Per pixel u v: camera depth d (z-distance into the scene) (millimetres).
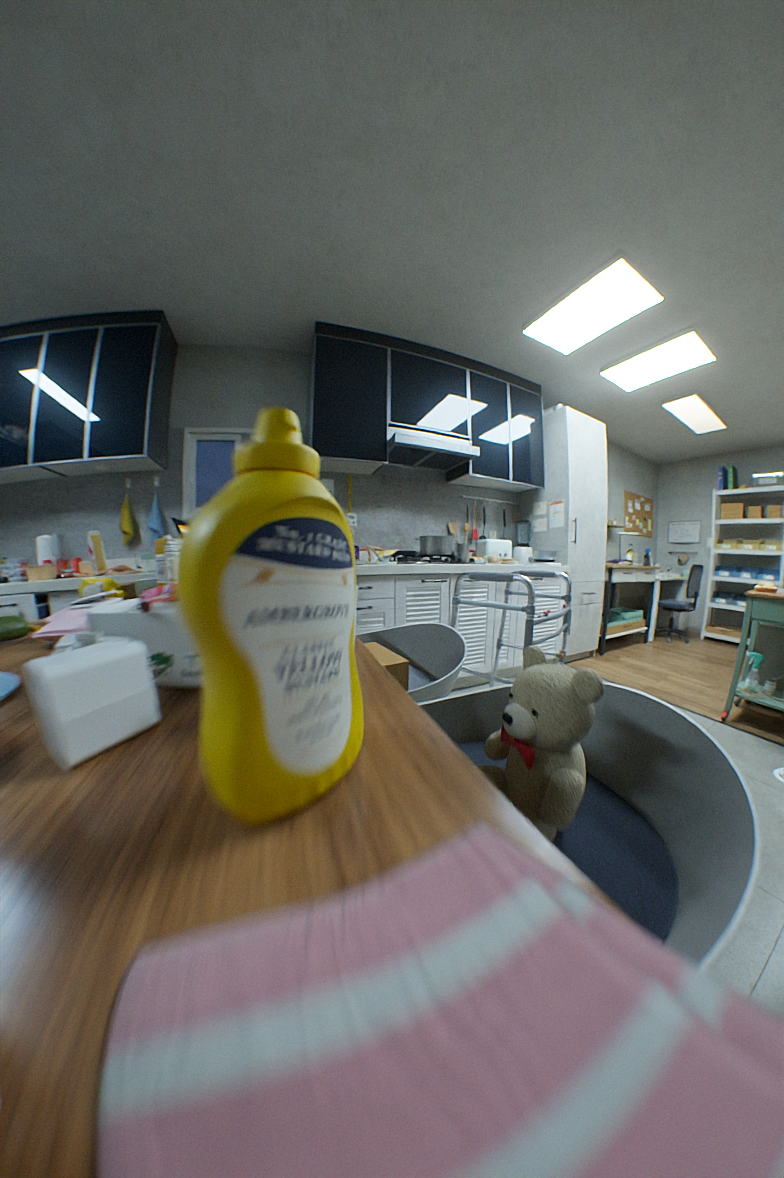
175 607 272
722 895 166
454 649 881
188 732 187
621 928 63
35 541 1298
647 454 3248
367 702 249
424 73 282
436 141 500
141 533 1576
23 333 824
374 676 307
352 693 165
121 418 1177
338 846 111
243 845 106
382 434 1726
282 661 119
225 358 1576
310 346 1698
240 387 1653
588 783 426
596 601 2397
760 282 674
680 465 3187
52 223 441
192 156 436
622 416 2419
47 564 1042
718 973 295
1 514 1169
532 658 382
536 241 880
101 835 92
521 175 593
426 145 516
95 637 195
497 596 1928
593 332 1366
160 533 1595
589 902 74
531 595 1005
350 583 161
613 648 2753
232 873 91
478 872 92
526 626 1027
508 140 470
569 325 1350
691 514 3160
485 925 71
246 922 73
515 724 326
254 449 113
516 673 2168
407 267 1096
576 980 50
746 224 464
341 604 150
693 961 119
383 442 1737
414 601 1715
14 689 195
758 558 2463
